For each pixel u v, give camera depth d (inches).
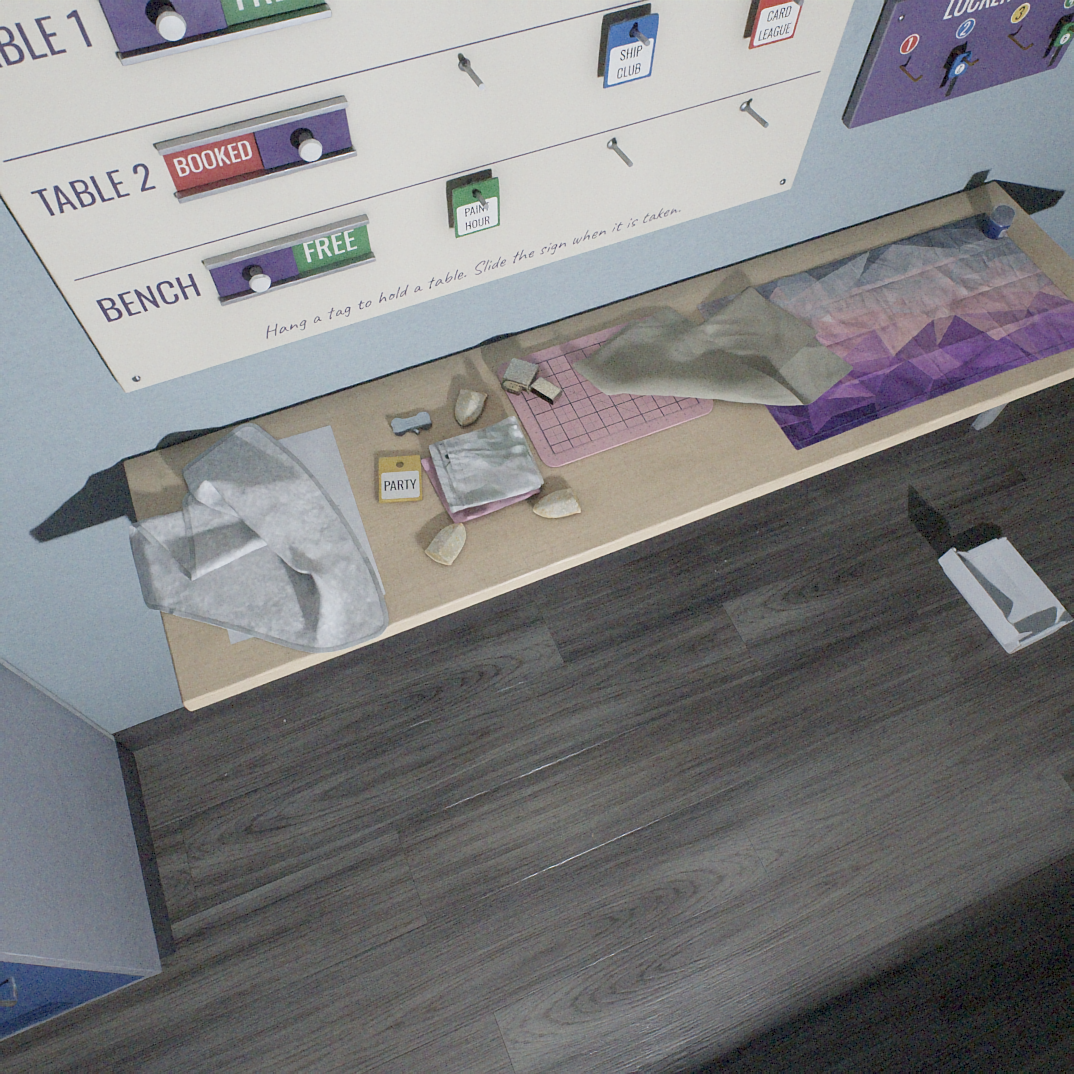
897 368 46.16
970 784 70.63
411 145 34.24
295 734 72.64
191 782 70.77
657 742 72.29
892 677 74.97
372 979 63.94
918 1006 63.08
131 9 26.30
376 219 36.52
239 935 65.36
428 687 74.58
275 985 63.76
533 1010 62.98
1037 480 84.49
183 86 28.95
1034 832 68.84
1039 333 47.34
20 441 40.10
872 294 48.69
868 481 84.45
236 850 68.25
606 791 70.39
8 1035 58.20
